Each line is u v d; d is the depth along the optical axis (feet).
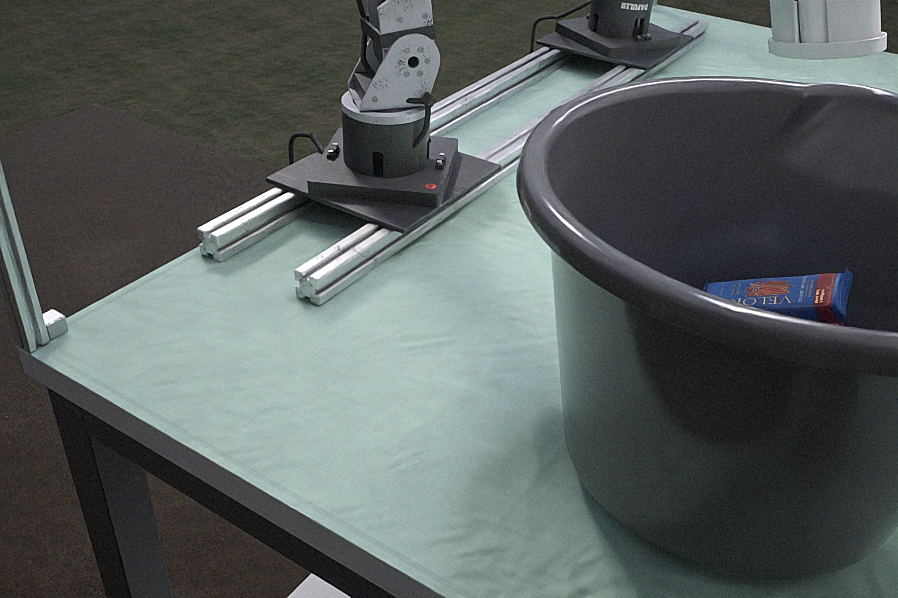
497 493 2.110
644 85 2.153
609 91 2.105
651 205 2.291
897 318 2.178
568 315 1.798
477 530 2.014
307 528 2.054
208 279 2.817
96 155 9.272
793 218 2.303
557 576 1.918
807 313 2.163
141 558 2.986
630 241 2.306
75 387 2.407
